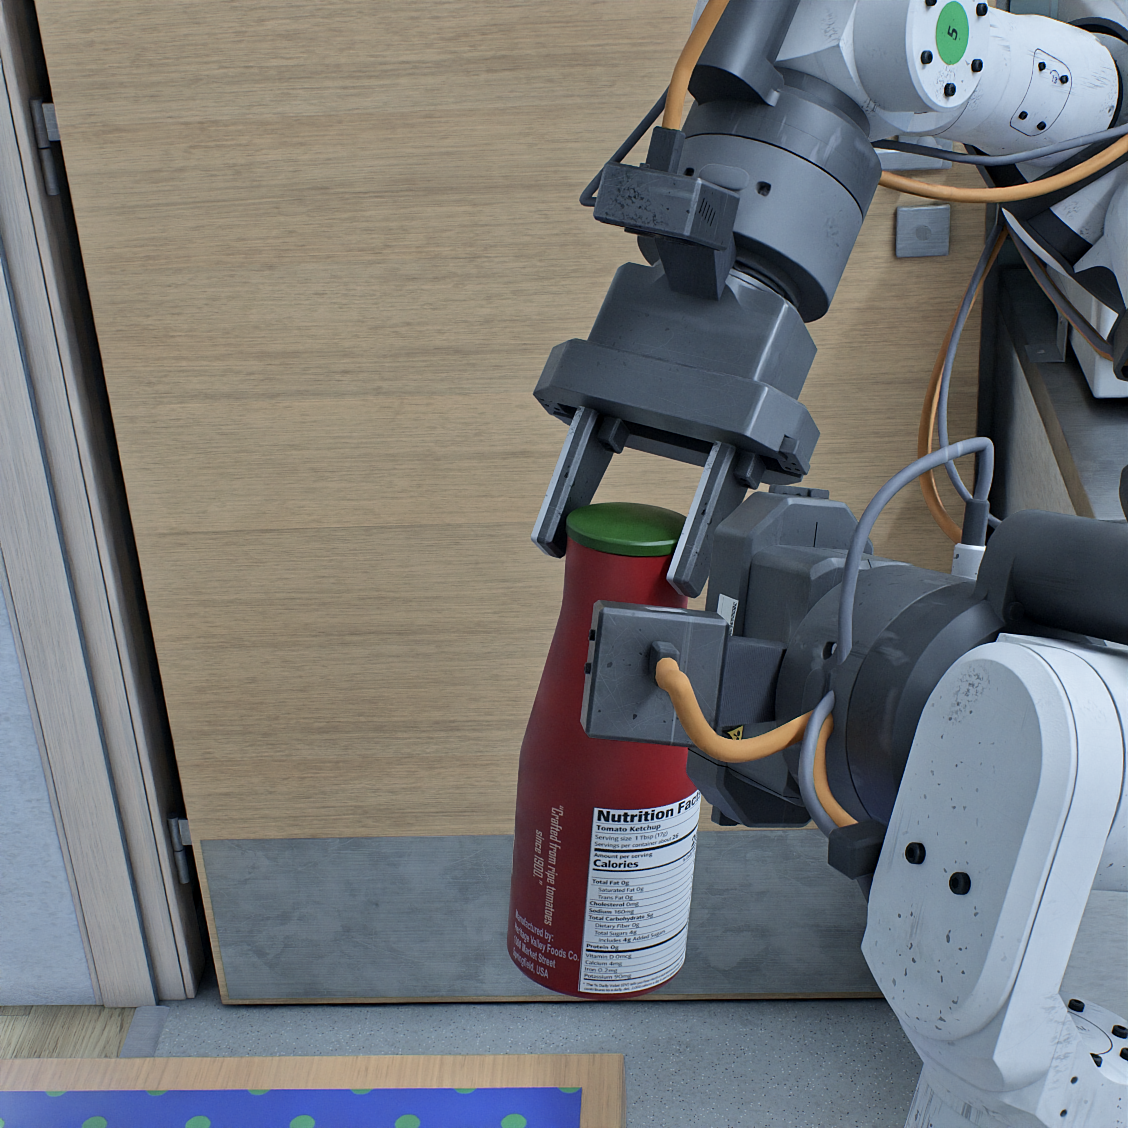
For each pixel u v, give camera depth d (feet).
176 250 6.730
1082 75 3.217
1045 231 3.459
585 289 6.717
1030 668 1.720
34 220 6.784
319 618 7.409
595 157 6.492
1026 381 6.545
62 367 7.049
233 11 6.326
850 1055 7.909
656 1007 8.224
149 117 6.510
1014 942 1.699
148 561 7.330
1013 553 1.948
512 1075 3.702
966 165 6.437
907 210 6.490
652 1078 7.867
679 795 2.749
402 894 8.017
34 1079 3.773
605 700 2.077
